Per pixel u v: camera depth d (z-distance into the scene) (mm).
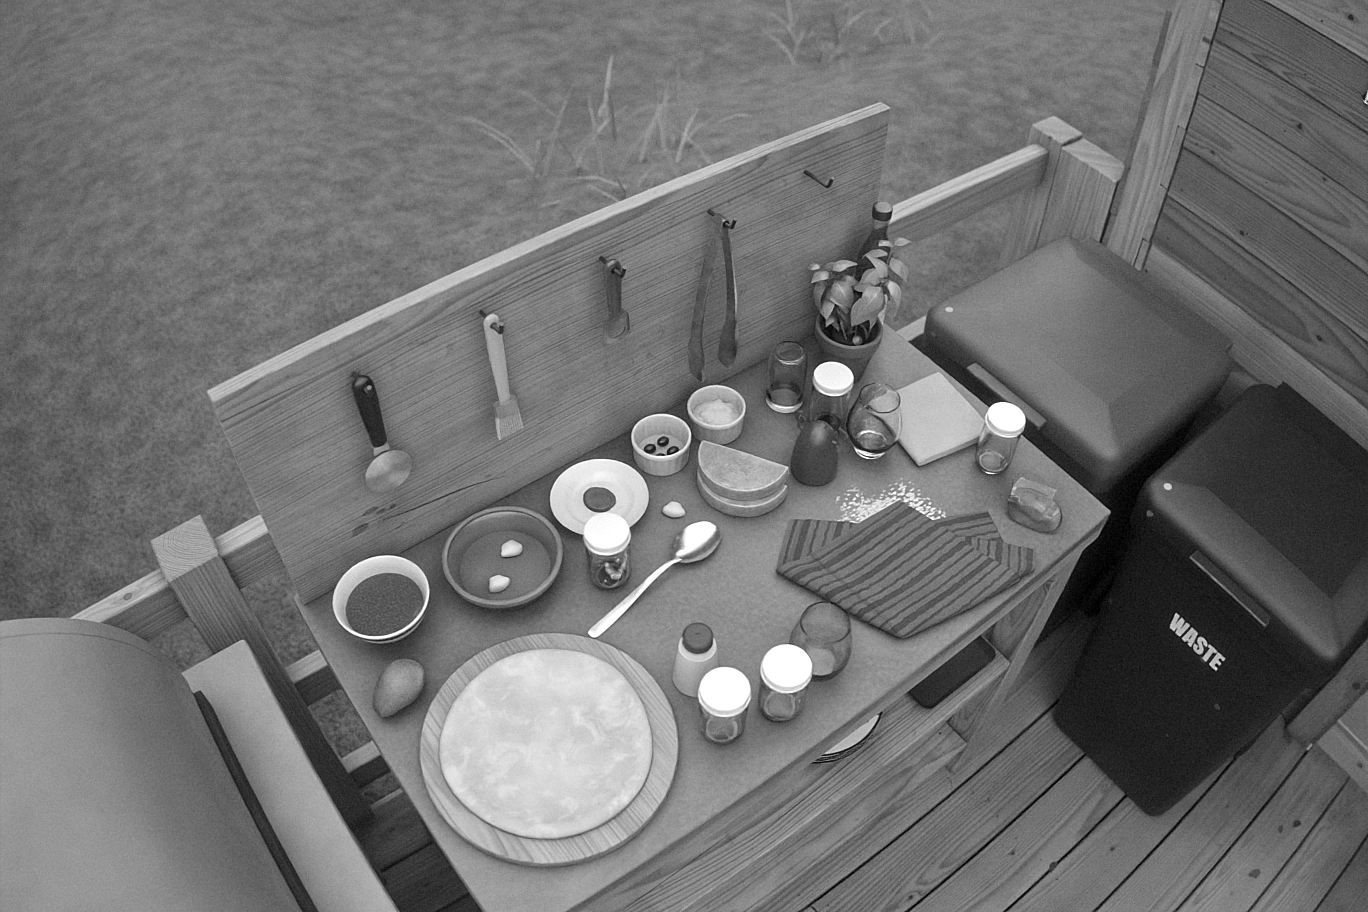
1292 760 2152
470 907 1994
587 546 1383
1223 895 1943
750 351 1715
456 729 1279
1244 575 1490
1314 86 1518
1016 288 1917
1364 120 1459
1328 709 2055
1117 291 1919
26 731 940
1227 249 1872
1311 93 1530
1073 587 2220
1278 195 1701
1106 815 2181
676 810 1235
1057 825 2096
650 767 1252
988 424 1528
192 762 1090
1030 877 2019
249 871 1016
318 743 1826
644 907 1529
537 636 1381
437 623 1414
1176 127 1835
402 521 1450
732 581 1463
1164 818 2086
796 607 1433
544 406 1486
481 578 1455
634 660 1358
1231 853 2009
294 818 1251
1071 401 1726
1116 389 1737
